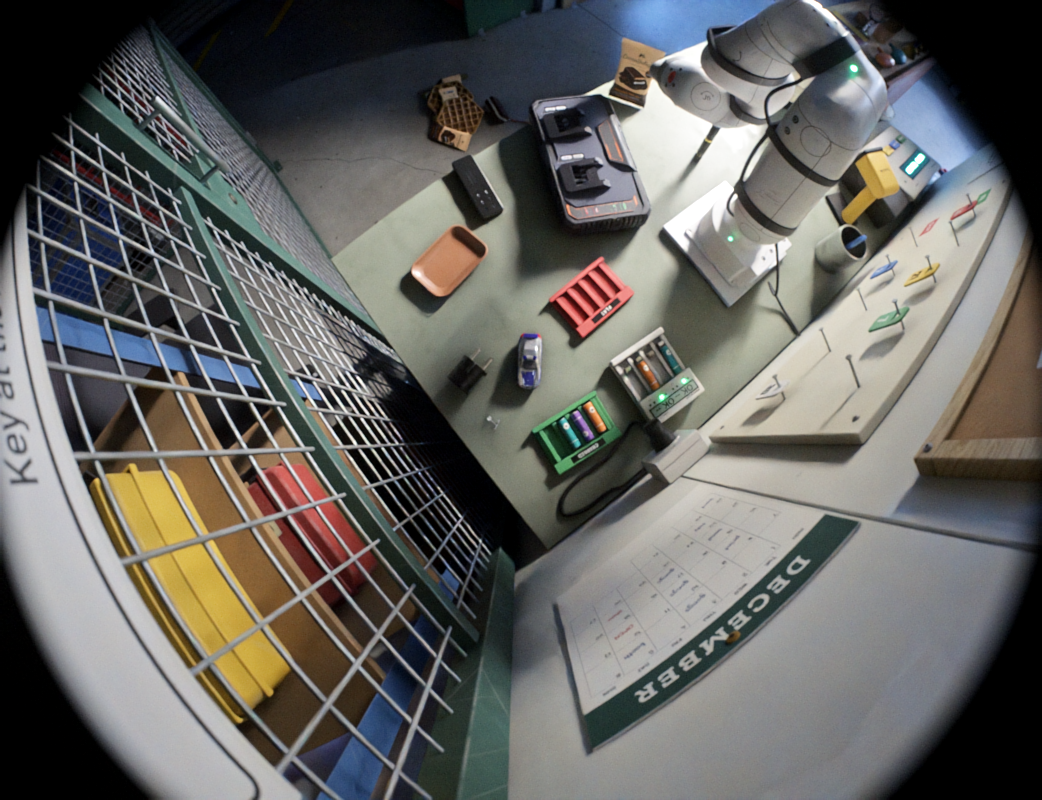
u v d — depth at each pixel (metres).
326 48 1.790
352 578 0.642
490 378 0.774
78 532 0.103
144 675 0.094
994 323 0.218
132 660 0.093
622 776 0.192
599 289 0.779
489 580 0.611
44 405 0.111
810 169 0.361
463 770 0.204
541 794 0.213
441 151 1.739
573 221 0.735
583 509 0.755
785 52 0.337
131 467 0.330
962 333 0.283
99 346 0.290
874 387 0.344
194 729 0.096
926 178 0.717
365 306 0.782
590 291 0.773
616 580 0.456
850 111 0.294
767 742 0.151
